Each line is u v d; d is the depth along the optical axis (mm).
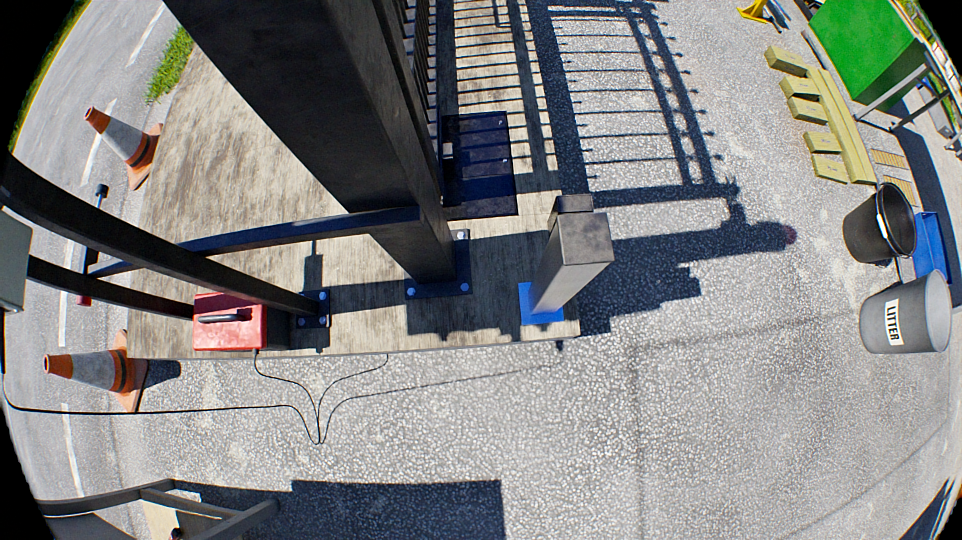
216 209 996
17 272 155
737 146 1222
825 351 1066
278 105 252
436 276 874
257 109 249
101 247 293
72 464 921
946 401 976
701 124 1238
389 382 1065
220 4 144
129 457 984
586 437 1032
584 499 994
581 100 1250
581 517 983
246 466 1005
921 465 921
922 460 927
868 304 1049
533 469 1015
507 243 965
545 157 1014
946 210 1207
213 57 183
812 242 1148
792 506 957
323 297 927
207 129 1062
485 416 1046
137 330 920
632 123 1232
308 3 167
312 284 947
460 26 1122
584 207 480
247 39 179
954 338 1045
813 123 1262
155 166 1042
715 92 1272
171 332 920
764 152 1220
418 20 808
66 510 387
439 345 916
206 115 1076
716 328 1090
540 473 1012
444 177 1003
